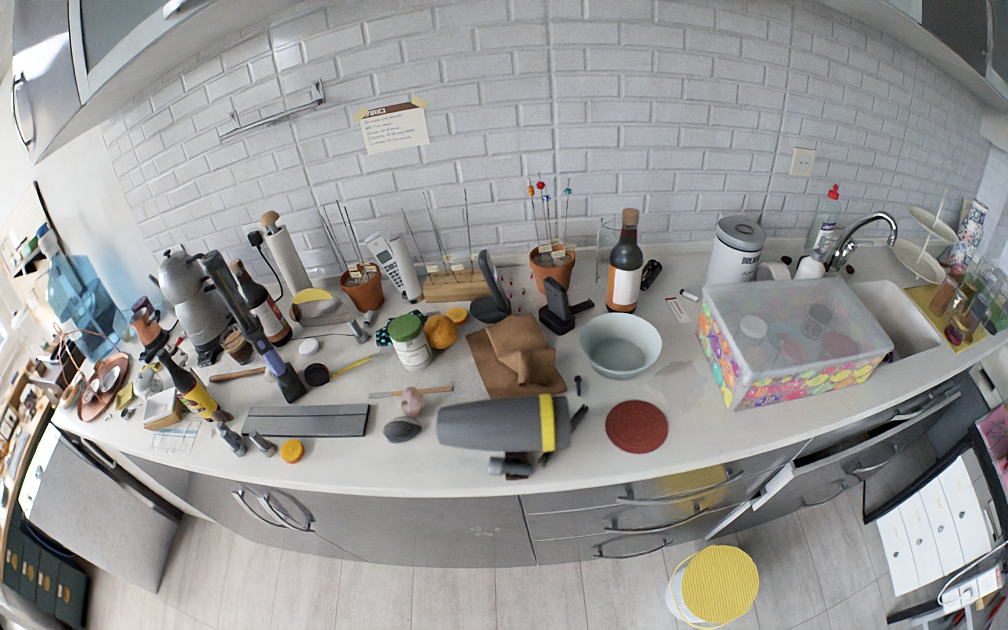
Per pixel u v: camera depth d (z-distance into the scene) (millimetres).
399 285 901
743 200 891
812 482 726
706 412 606
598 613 989
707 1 558
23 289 760
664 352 723
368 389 704
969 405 839
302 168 770
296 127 701
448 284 877
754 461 612
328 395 695
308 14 535
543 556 974
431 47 629
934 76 528
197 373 752
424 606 1032
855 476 935
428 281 892
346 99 679
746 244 708
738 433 564
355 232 902
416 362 716
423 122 736
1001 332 556
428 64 653
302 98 659
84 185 621
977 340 569
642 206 902
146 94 530
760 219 930
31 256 468
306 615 948
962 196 808
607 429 603
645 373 688
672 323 782
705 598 796
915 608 482
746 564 847
